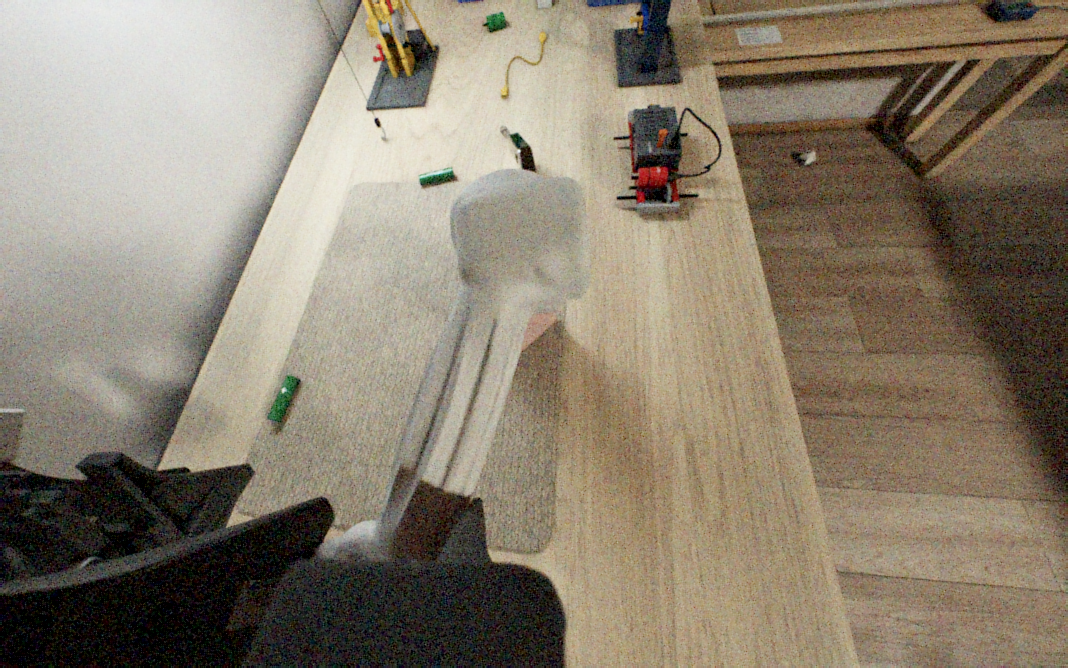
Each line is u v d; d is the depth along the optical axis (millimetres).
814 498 318
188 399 426
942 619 838
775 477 327
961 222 1240
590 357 393
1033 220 1214
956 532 900
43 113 321
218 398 422
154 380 410
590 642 294
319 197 540
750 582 299
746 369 369
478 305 119
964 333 1091
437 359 121
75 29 341
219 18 480
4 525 199
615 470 344
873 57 1002
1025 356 1046
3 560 191
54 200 328
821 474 982
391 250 480
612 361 388
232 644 95
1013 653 802
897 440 995
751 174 1421
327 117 618
